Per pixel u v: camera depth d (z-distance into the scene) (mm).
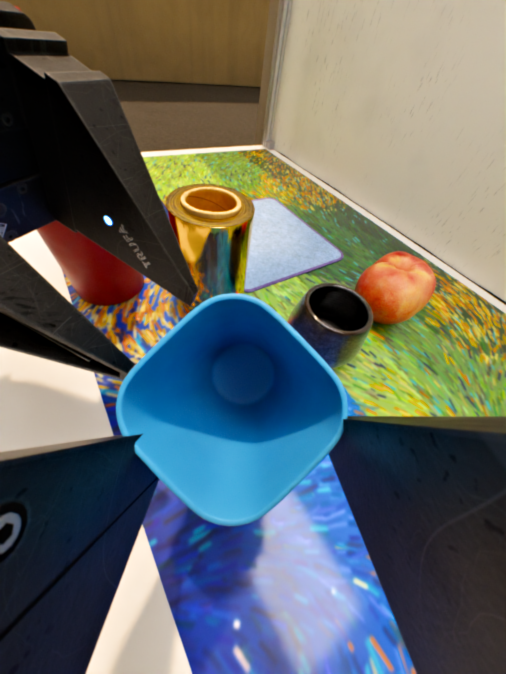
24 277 71
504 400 276
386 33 387
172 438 91
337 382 75
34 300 73
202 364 146
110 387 224
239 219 195
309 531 181
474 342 326
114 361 95
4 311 69
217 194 218
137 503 73
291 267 364
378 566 58
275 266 360
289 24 506
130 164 100
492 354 317
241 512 77
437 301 367
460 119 355
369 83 434
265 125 647
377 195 497
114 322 267
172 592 153
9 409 204
